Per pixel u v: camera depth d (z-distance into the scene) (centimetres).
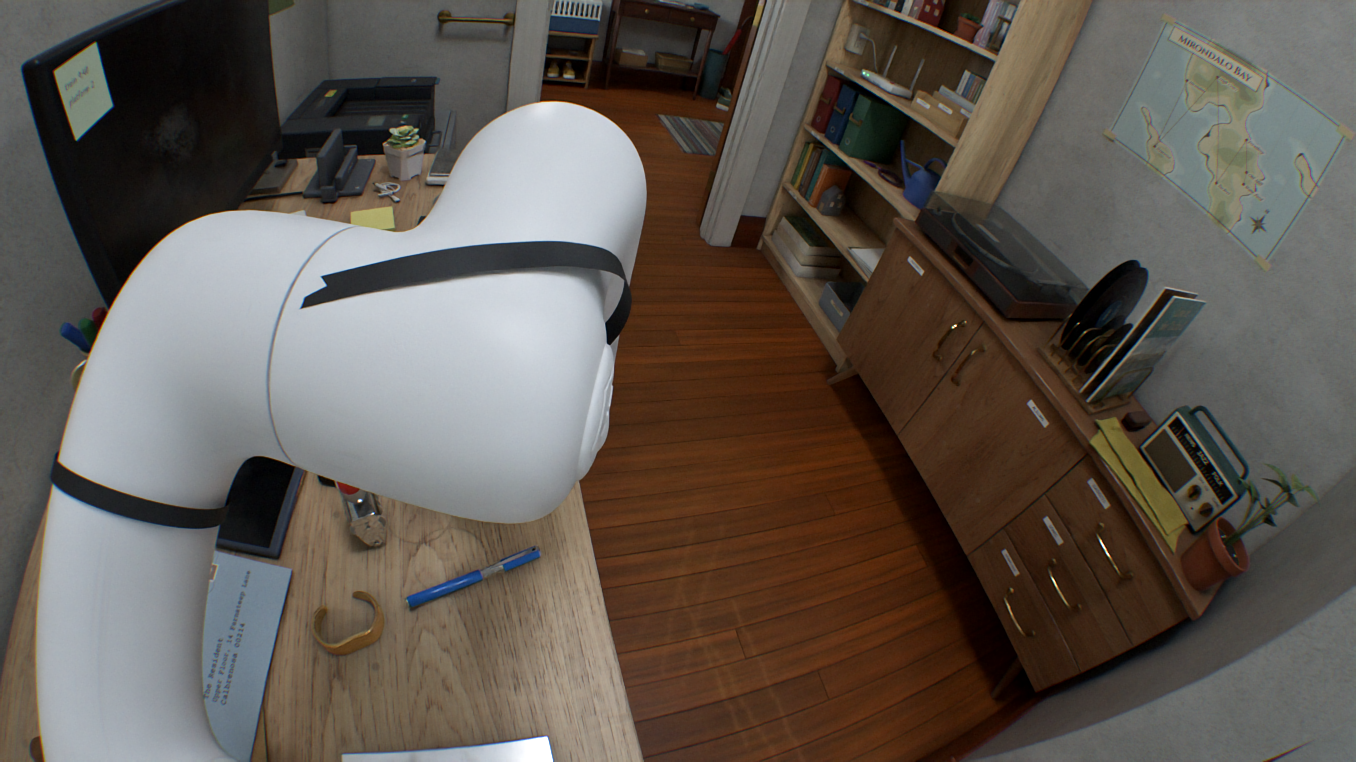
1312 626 24.8
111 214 28.8
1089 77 108.8
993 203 150.3
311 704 31.3
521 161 14.9
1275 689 27.0
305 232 12.6
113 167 28.2
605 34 396.6
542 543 48.2
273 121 63.5
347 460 11.8
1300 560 40.3
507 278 12.7
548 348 12.1
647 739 93.1
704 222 243.6
